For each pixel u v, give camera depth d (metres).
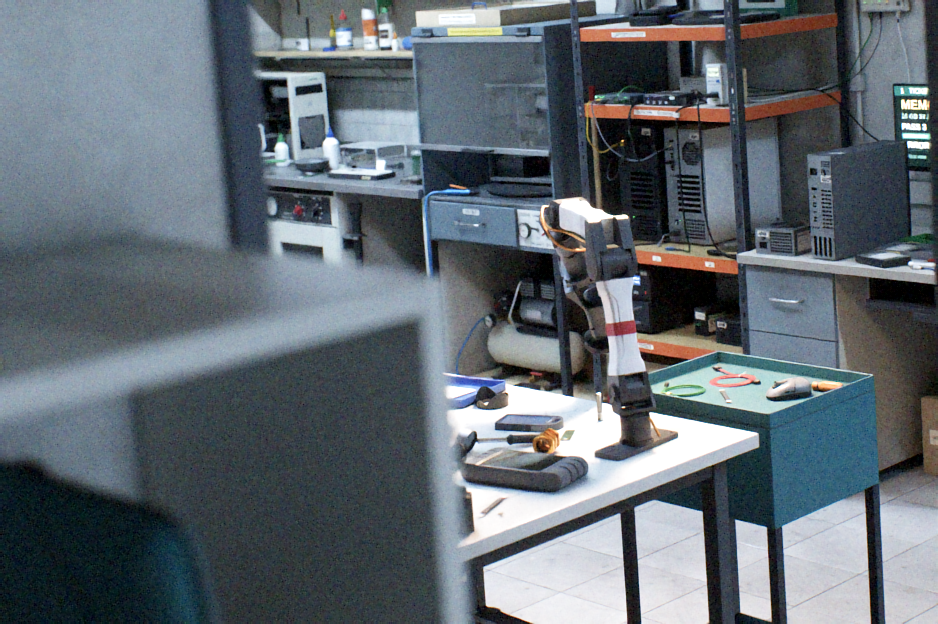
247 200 1.271
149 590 0.928
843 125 6.214
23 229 1.163
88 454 1.203
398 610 1.038
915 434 5.929
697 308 6.265
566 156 6.469
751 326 5.834
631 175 6.401
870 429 4.026
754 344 5.835
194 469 1.178
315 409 1.071
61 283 1.056
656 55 6.787
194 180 1.253
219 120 1.265
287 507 1.106
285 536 1.112
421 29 6.828
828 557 5.178
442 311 0.996
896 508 5.567
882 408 5.790
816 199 5.589
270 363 1.098
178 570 0.916
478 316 7.201
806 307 5.660
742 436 3.663
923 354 5.944
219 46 1.253
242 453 1.134
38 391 0.823
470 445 3.679
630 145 6.384
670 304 6.379
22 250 1.163
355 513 1.056
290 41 8.552
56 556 1.000
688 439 3.667
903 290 5.626
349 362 1.040
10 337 0.909
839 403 3.941
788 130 6.468
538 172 6.990
